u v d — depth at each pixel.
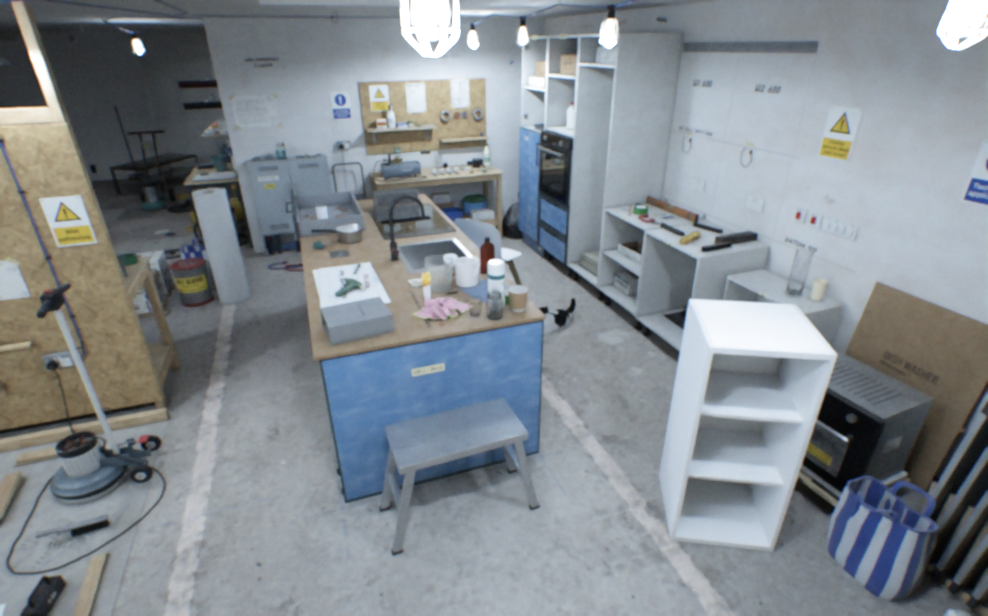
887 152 2.755
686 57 4.009
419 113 5.966
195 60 9.650
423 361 2.518
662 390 3.574
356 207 4.149
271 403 3.490
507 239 6.376
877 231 2.869
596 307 4.708
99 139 9.255
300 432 3.224
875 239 2.886
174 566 2.399
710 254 3.425
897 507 2.276
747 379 2.428
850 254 3.034
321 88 5.550
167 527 2.595
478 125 6.245
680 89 4.126
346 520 2.622
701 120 3.967
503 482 2.838
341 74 5.558
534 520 2.610
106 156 9.391
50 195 2.722
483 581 2.316
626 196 4.421
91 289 2.966
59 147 2.652
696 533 2.492
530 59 5.440
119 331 3.108
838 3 2.870
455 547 2.474
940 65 2.472
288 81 5.423
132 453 2.913
